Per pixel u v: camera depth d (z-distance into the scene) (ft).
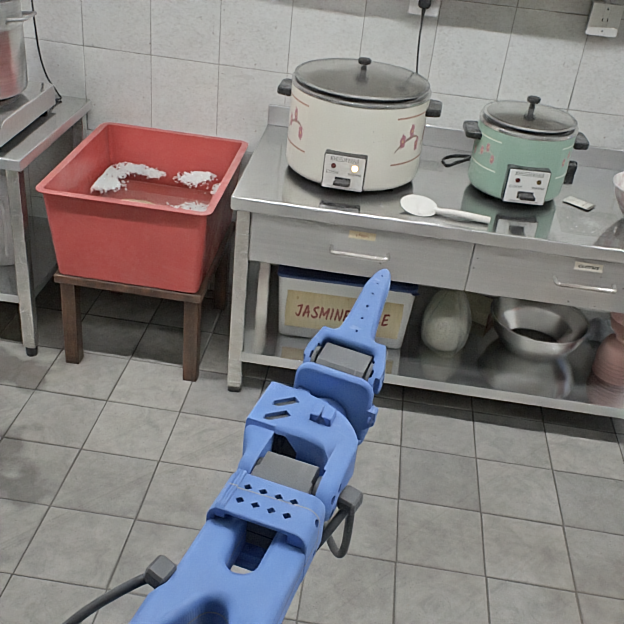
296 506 1.337
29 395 7.386
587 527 6.657
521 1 7.342
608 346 7.538
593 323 8.240
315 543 1.355
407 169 6.920
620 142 7.856
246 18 7.697
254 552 1.366
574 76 7.606
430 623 5.725
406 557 6.204
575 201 7.140
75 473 6.621
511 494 6.894
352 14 7.566
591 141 7.884
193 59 7.949
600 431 7.739
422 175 7.379
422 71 7.743
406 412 7.697
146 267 7.127
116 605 5.612
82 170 7.657
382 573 6.057
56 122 7.609
